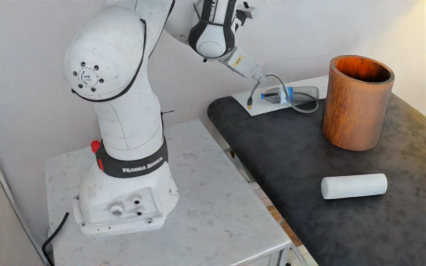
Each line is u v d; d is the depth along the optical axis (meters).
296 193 0.785
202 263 0.590
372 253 0.621
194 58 1.221
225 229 0.653
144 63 0.503
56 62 1.059
